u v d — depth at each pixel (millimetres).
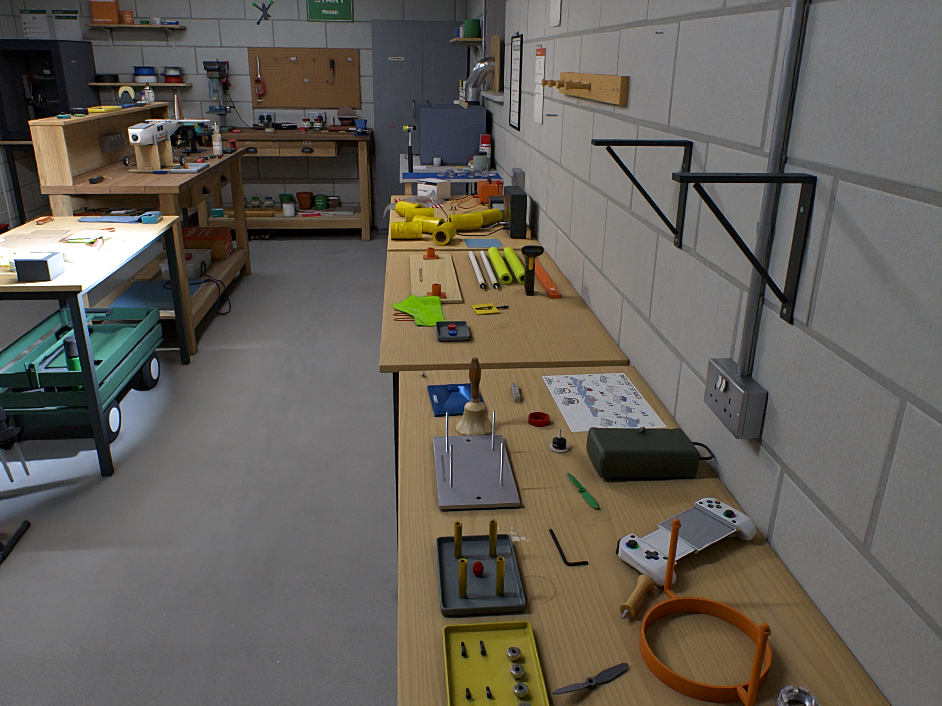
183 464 2878
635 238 1870
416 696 898
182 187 3657
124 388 3527
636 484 1362
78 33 6222
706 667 948
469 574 1110
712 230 1398
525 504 1295
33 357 3230
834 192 1001
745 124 1255
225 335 4224
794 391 1114
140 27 6157
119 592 2181
